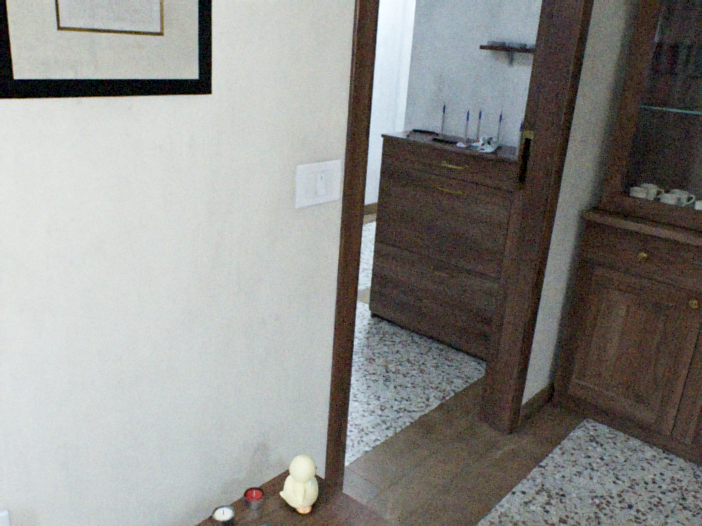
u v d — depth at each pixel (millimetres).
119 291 953
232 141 1035
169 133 945
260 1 1003
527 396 2378
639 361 2235
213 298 1095
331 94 1177
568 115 1958
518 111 2750
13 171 794
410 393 2546
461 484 2048
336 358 1395
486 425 2371
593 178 2284
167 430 1098
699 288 2057
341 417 1471
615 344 2279
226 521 1117
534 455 2218
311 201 1202
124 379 1003
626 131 2165
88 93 811
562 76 1915
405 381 2632
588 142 2159
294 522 1145
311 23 1094
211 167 1018
